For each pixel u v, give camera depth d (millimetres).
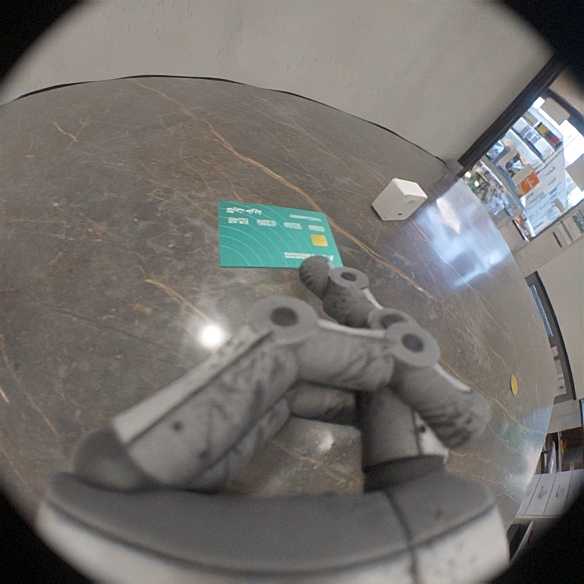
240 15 186
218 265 129
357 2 177
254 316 56
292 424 103
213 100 229
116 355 87
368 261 179
